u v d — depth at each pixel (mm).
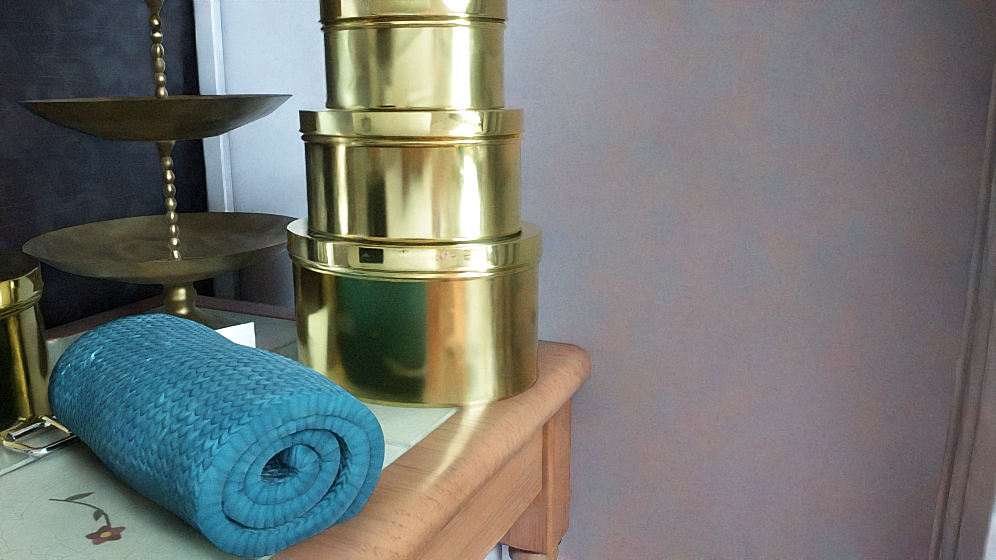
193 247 601
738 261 566
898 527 559
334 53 439
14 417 397
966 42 481
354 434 323
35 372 411
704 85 550
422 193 423
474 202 430
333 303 443
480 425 417
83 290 633
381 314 431
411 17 411
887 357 539
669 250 585
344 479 324
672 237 582
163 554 301
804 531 588
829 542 582
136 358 344
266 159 713
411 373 435
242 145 721
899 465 550
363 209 432
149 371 328
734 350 581
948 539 410
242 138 719
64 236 561
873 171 518
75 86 609
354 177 430
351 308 437
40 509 332
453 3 410
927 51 491
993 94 406
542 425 466
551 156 606
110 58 635
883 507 561
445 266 420
